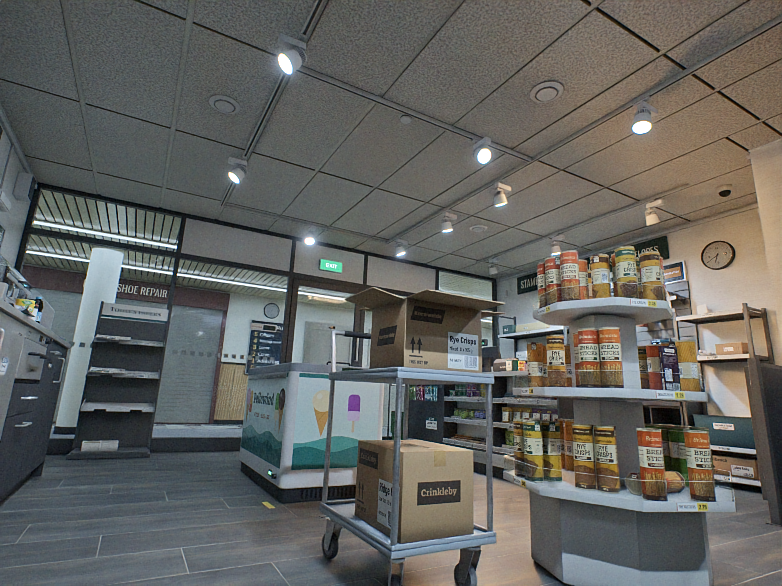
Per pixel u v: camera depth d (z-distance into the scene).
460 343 1.660
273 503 2.706
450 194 4.440
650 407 4.554
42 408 2.840
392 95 3.019
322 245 6.000
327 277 5.971
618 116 3.140
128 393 4.566
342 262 6.123
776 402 2.957
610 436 1.672
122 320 4.659
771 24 2.313
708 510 1.506
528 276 6.779
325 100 3.102
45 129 3.599
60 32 2.598
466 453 1.593
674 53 2.563
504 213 4.841
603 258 1.977
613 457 1.655
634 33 2.457
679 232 4.948
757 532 2.502
